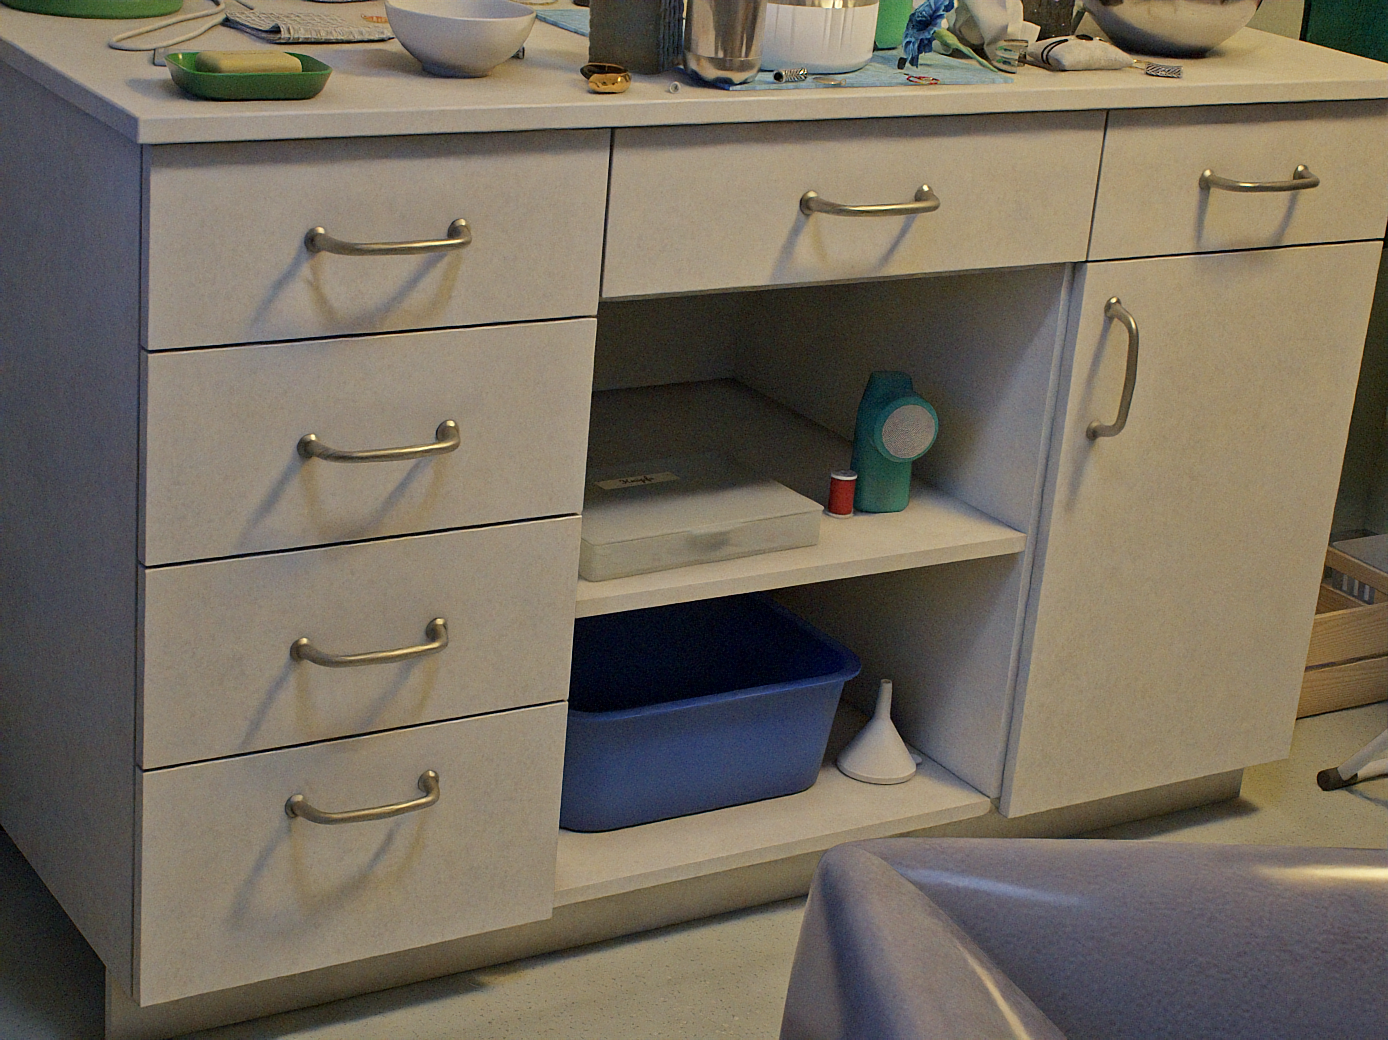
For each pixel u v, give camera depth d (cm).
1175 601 274.1
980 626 270.5
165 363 203.2
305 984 239.1
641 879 250.5
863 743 274.4
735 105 221.4
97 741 223.4
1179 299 259.2
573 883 246.9
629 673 283.9
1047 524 260.8
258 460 210.5
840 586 291.7
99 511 216.0
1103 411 258.9
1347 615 322.2
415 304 213.2
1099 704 273.3
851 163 231.8
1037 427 258.8
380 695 224.6
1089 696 272.1
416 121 205.8
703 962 254.6
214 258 202.3
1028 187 243.7
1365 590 348.1
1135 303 256.2
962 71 241.4
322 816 221.5
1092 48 249.5
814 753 268.1
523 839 238.5
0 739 248.7
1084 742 274.1
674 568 244.6
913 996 108.1
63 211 215.0
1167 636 275.3
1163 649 275.6
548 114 212.0
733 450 279.6
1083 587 266.0
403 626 223.4
